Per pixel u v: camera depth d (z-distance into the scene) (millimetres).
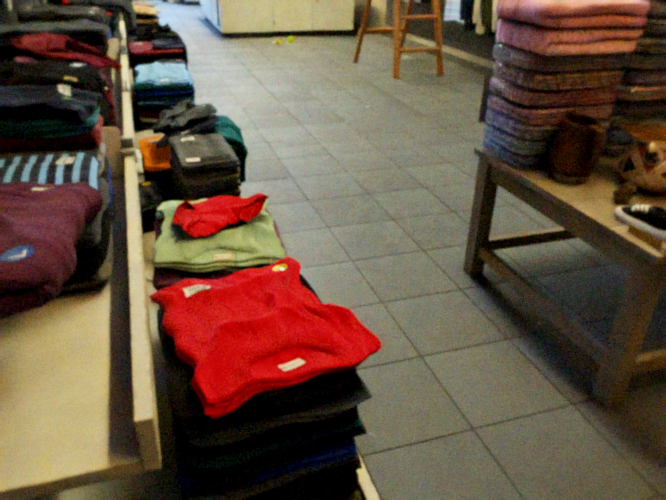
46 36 1572
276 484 718
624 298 1422
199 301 796
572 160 1634
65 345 738
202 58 5789
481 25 4518
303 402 668
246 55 5986
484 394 1575
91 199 678
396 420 1483
